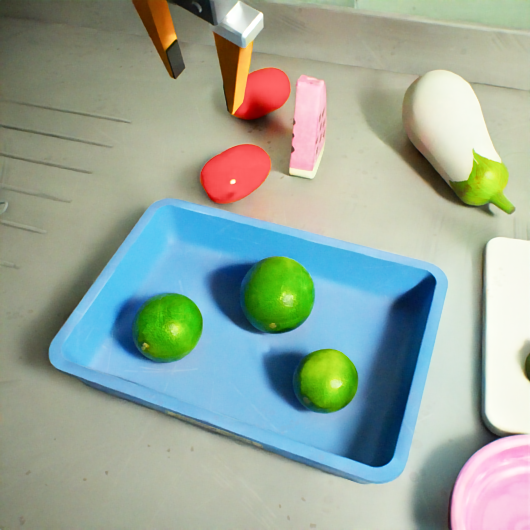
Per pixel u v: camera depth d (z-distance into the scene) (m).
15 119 0.695
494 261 0.511
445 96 0.571
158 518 0.394
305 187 0.601
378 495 0.399
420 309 0.486
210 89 0.722
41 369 0.472
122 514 0.397
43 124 0.687
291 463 0.416
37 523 0.395
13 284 0.531
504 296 0.486
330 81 0.724
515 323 0.469
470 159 0.545
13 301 0.518
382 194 0.590
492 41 0.666
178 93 0.718
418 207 0.577
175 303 0.445
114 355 0.474
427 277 0.470
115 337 0.485
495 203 0.545
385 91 0.706
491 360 0.448
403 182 0.601
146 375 0.461
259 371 0.460
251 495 0.402
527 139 0.639
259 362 0.465
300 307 0.447
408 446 0.374
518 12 0.646
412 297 0.490
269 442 0.379
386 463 0.384
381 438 0.420
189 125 0.676
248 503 0.399
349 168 0.618
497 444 0.388
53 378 0.467
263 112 0.660
